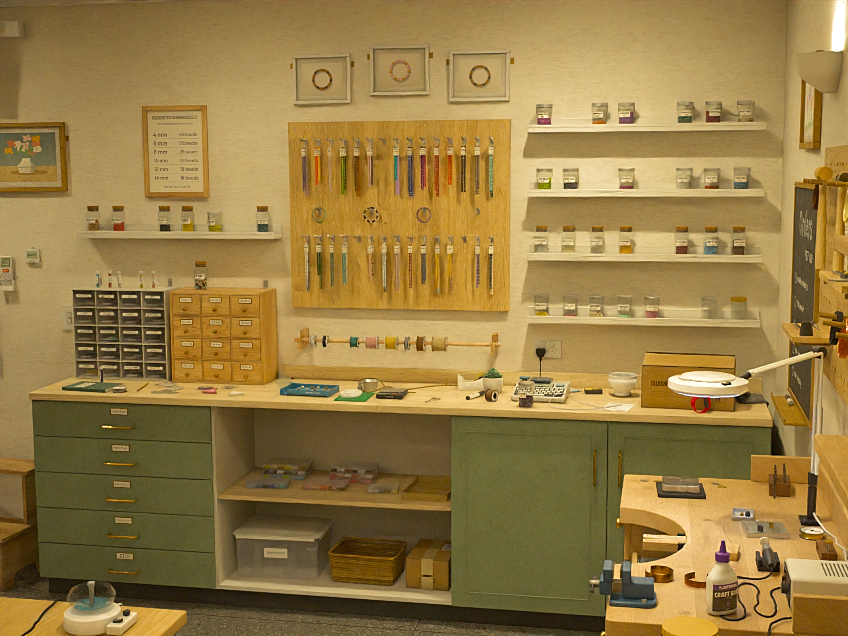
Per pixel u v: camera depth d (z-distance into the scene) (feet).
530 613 15.345
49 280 17.675
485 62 15.939
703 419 14.294
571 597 14.964
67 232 17.519
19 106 17.422
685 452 14.446
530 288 16.236
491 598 15.179
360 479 16.438
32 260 17.632
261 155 16.771
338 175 16.494
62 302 17.677
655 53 15.517
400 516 16.985
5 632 8.913
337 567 16.008
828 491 10.122
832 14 10.983
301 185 16.619
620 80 15.650
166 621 9.112
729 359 14.781
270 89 16.624
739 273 15.652
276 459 17.259
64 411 16.068
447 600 15.374
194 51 16.778
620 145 15.754
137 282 17.394
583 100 15.778
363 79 16.340
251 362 16.511
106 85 17.108
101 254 17.453
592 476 14.715
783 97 15.266
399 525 17.005
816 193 10.222
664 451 14.496
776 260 15.536
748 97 15.353
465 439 14.985
